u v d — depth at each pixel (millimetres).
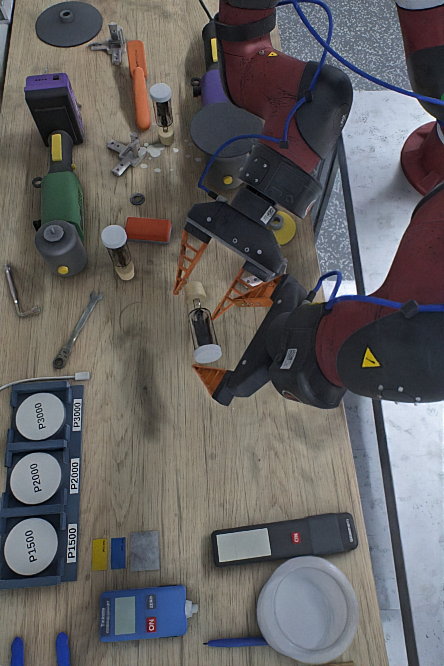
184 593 668
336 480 750
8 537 708
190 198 956
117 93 1064
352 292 1722
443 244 405
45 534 709
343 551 712
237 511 734
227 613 682
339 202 2054
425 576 678
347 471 756
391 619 1336
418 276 403
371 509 1349
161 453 767
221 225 701
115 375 817
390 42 2425
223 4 646
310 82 623
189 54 1110
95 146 1007
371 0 2547
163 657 662
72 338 837
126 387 809
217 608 685
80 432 775
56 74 916
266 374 552
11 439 762
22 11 1168
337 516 703
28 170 984
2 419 789
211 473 755
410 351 382
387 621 1334
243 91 684
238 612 683
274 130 645
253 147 684
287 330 503
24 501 727
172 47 1119
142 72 1032
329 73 623
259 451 768
